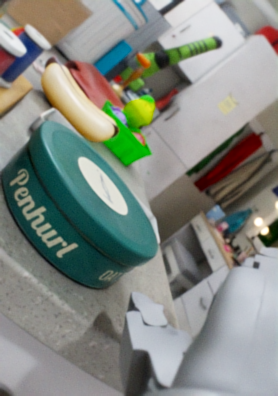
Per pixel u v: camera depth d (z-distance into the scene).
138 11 0.943
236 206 3.508
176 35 2.570
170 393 0.071
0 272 0.183
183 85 2.962
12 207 0.208
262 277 0.125
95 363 0.217
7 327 0.227
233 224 3.161
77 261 0.209
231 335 0.094
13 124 0.310
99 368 0.219
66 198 0.194
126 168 0.614
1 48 0.177
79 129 0.465
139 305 0.163
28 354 0.239
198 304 2.194
